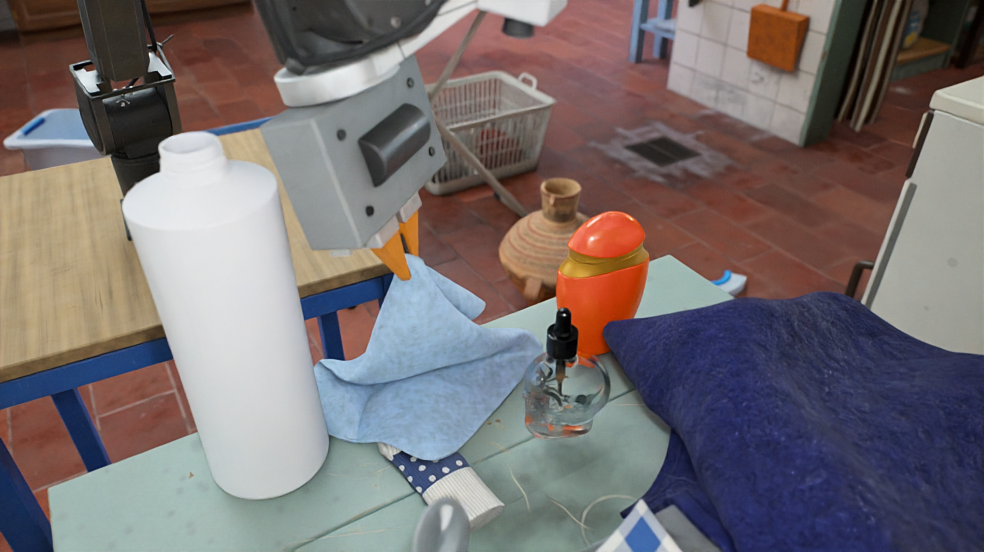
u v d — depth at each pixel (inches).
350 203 15.35
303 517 18.72
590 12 178.86
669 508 15.42
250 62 147.81
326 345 49.92
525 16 13.17
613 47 155.05
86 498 19.25
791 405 15.55
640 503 15.49
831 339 18.64
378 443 20.24
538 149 105.42
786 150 111.37
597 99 129.67
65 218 32.69
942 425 15.88
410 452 19.55
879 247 88.09
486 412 21.64
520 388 22.67
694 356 17.37
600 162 108.17
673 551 14.47
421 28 13.37
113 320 26.44
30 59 150.10
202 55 151.79
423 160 18.08
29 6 154.16
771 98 114.65
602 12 178.65
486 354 21.54
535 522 18.55
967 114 37.65
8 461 26.89
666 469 18.46
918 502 14.27
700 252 87.36
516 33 13.87
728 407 15.68
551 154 110.59
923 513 14.04
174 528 18.46
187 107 127.38
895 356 18.88
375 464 20.17
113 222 32.37
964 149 38.31
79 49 155.62
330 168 14.81
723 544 14.47
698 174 104.74
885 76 108.33
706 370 16.82
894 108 125.44
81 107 28.66
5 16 166.54
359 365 21.35
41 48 156.32
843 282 81.98
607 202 97.89
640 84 136.00
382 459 20.31
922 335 43.68
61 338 25.60
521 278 71.66
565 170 106.01
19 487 27.25
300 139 14.64
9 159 109.98
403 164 16.77
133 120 28.97
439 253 87.44
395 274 18.99
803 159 108.70
